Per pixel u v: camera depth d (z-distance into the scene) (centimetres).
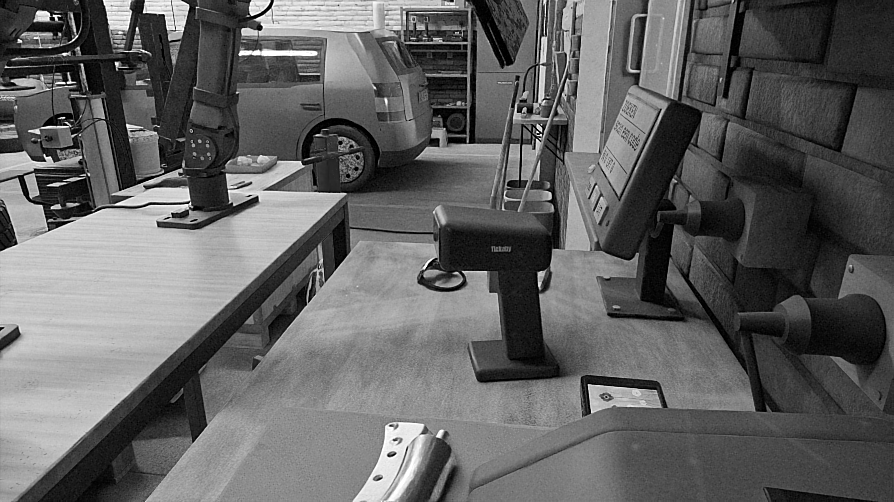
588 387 52.5
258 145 528.9
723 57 72.1
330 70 505.4
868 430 23.5
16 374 51.2
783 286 54.7
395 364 60.4
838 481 21.1
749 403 54.1
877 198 40.9
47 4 265.0
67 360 53.4
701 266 79.0
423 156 705.1
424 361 61.0
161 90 378.4
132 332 58.5
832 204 46.7
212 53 87.3
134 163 337.2
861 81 44.5
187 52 341.3
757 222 50.7
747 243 51.6
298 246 86.2
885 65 40.6
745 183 53.2
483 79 762.7
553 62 380.9
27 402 47.3
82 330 58.9
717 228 53.1
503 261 52.8
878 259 34.9
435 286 77.7
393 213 474.8
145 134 353.2
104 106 302.5
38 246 82.6
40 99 540.8
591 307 73.4
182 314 62.4
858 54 44.0
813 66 51.7
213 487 43.8
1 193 532.7
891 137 39.5
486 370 56.9
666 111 57.2
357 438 48.7
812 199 49.5
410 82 534.9
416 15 776.2
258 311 259.5
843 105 46.0
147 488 184.2
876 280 32.8
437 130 758.5
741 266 64.7
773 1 60.7
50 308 63.7
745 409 53.2
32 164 655.0
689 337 66.1
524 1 724.8
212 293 67.5
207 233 88.3
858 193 43.2
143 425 50.6
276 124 518.9
